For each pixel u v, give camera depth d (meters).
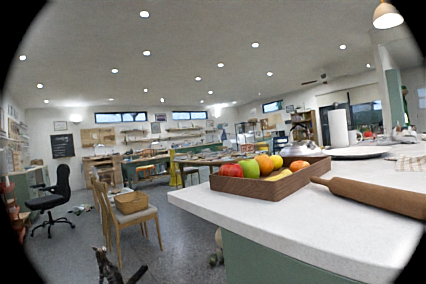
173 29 2.524
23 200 2.720
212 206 0.427
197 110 8.528
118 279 1.297
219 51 3.393
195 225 2.428
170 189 4.544
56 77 3.349
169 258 1.743
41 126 5.128
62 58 2.715
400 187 0.366
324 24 2.708
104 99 5.489
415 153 0.671
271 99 8.401
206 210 0.422
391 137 1.059
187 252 1.823
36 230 2.497
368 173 0.519
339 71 5.306
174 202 0.557
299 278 0.250
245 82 5.612
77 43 2.417
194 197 0.512
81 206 3.509
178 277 1.460
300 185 0.477
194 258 1.711
